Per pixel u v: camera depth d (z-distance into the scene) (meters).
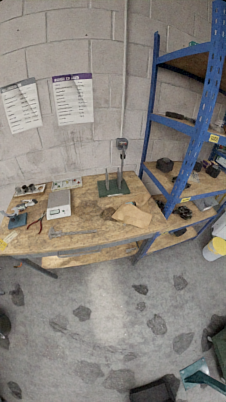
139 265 1.265
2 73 0.268
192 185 0.717
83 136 0.688
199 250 1.344
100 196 0.727
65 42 0.259
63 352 0.571
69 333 0.725
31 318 0.766
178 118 0.527
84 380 0.371
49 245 0.507
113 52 0.346
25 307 0.836
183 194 0.649
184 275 1.139
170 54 0.278
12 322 0.678
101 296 1.024
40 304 0.894
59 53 0.299
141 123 0.701
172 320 0.805
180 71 0.432
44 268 0.919
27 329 0.670
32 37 0.184
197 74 0.418
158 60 0.359
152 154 0.894
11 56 0.221
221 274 1.066
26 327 0.683
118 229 0.581
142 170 0.982
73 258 1.012
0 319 0.573
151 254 1.355
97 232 0.567
